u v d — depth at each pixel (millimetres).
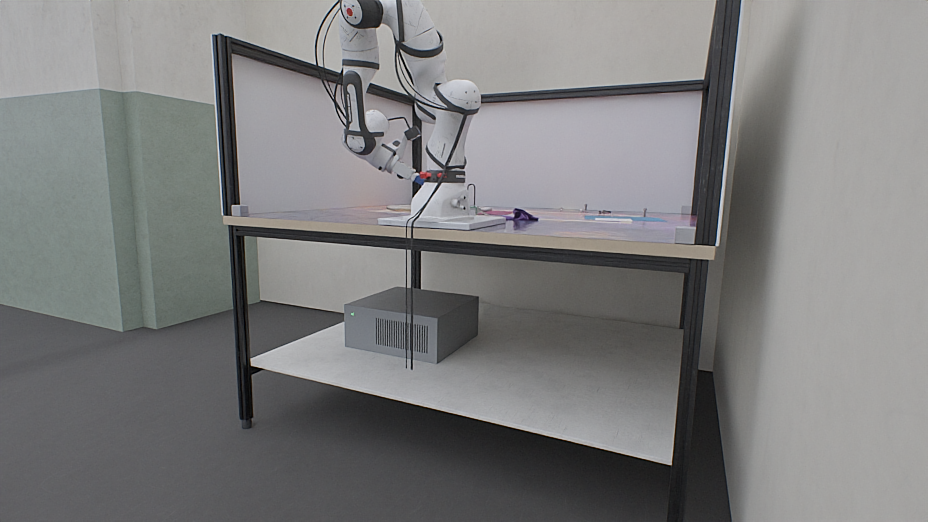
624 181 2309
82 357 2436
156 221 2849
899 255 437
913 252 412
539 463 1575
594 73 2394
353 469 1526
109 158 2705
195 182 3052
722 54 984
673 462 1134
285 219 1528
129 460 1559
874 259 493
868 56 567
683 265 1075
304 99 1943
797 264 818
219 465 1538
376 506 1355
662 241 1097
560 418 1371
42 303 3184
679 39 2219
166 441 1673
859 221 545
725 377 1760
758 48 1678
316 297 3361
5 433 1713
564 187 2432
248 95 1698
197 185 3066
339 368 1708
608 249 1121
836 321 592
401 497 1395
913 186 423
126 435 1709
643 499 1406
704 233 1041
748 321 1317
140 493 1398
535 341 2035
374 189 2427
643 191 2279
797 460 711
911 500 379
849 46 644
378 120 1579
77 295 2997
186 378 2199
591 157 2358
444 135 1364
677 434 1122
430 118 1426
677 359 1853
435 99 1355
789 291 859
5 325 2934
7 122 3064
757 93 1585
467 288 2853
